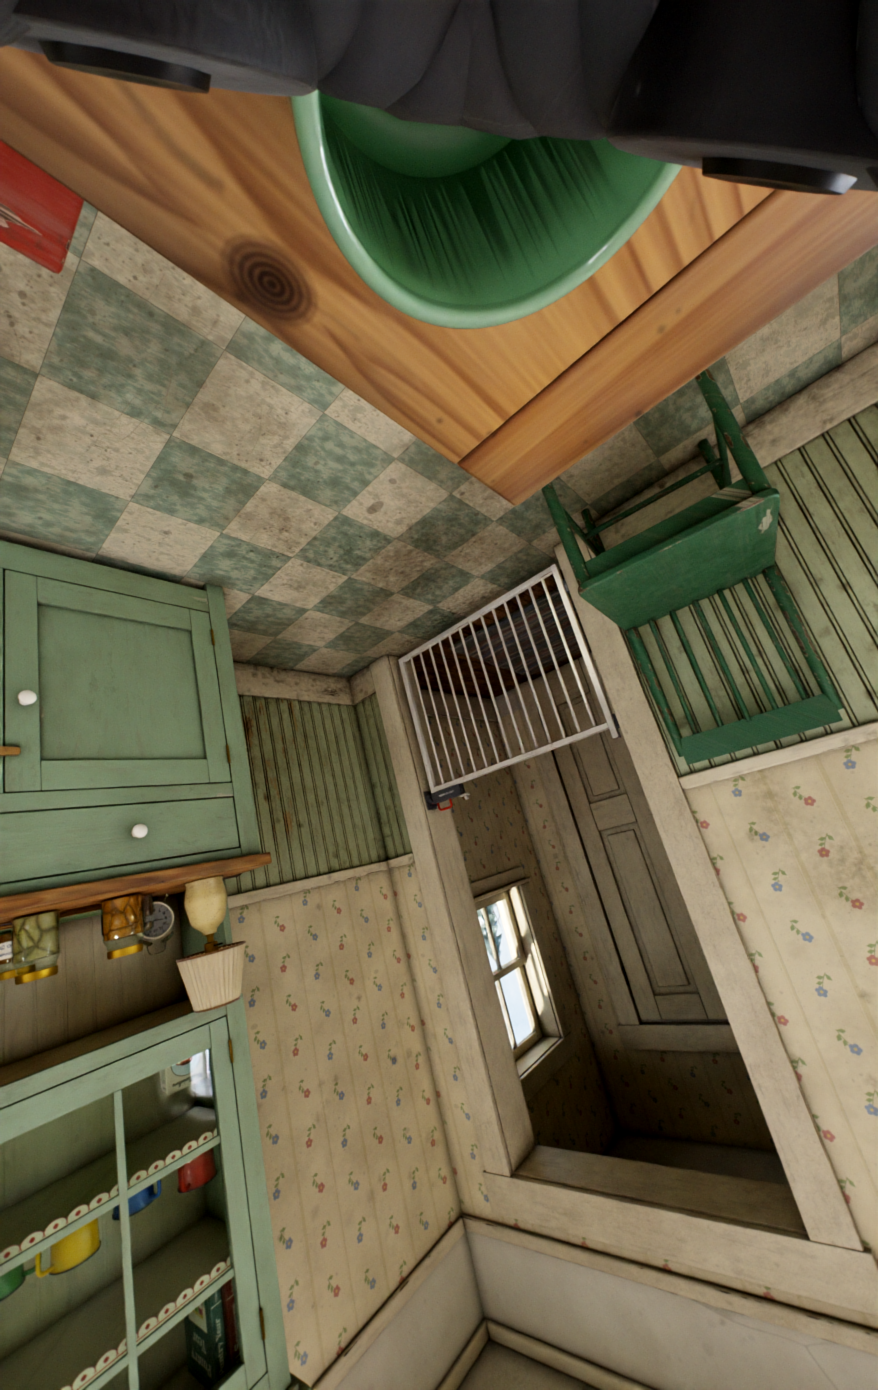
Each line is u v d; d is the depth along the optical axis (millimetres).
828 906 1302
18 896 951
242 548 1457
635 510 1386
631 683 1644
